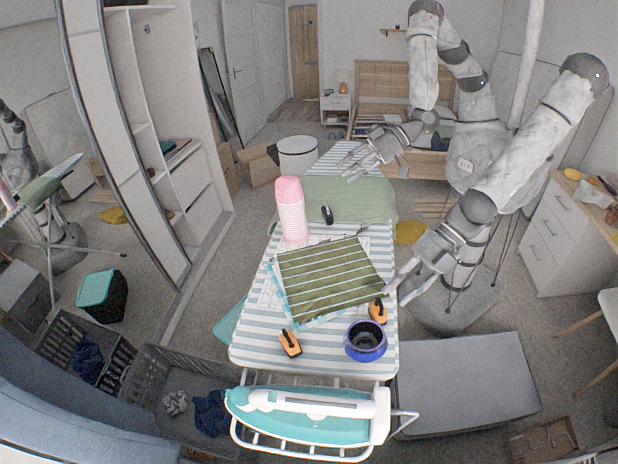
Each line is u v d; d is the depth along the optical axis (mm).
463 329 1361
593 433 756
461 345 1039
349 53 3437
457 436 905
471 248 1220
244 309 555
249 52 3175
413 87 641
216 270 1712
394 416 894
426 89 626
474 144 896
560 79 386
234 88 2931
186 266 1551
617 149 1427
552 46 2026
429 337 1360
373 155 646
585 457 311
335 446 329
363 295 591
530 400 793
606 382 967
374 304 528
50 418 121
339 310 558
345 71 3407
